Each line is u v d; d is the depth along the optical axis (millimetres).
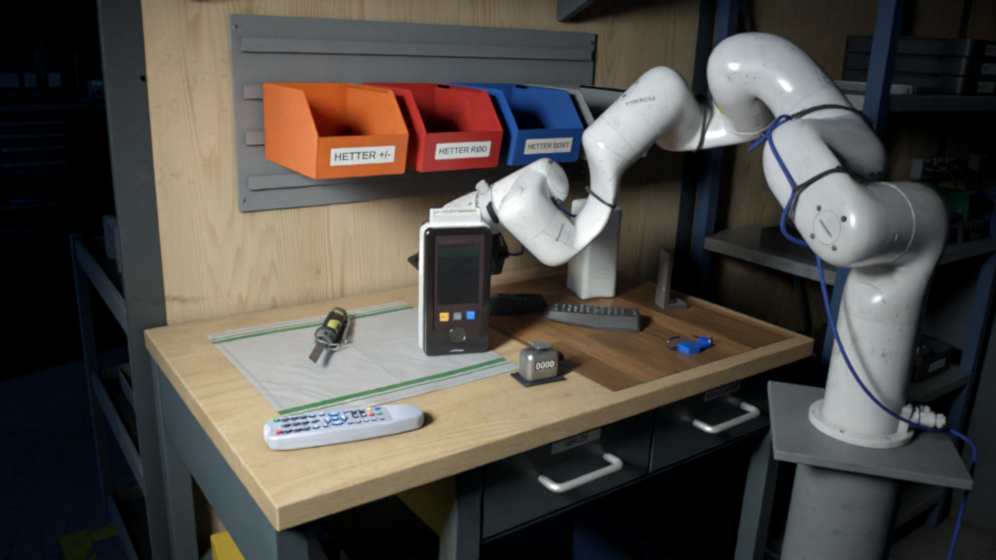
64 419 2831
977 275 2262
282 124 1220
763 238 1892
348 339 1258
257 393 1056
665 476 1788
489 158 1313
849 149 910
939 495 2320
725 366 1210
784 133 921
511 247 1688
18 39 5576
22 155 5227
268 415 995
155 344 1209
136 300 1256
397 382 1105
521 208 1115
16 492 2364
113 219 1755
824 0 2112
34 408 2903
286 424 924
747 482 1450
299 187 1364
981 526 2364
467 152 1280
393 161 1207
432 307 1174
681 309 1469
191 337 1243
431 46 1434
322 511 836
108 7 1126
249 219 1334
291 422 936
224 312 1349
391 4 1385
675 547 1827
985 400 2289
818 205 875
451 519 998
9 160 5189
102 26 1127
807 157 889
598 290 1502
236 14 1228
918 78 1950
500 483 1021
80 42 5837
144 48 1169
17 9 5525
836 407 965
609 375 1157
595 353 1239
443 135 1239
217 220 1302
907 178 2627
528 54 1565
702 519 1795
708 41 1882
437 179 1525
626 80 1760
